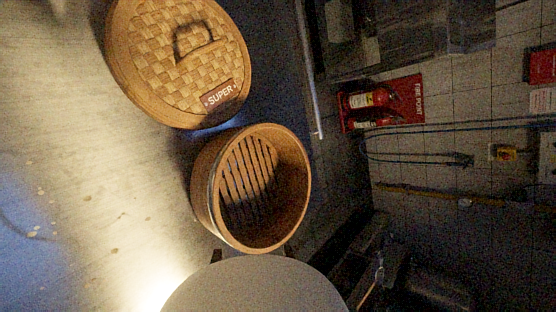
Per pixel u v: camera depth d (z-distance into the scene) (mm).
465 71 1486
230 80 239
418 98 1711
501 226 1593
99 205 186
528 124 1351
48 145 165
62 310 171
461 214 1752
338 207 1991
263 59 315
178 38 201
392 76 1817
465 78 1496
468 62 1462
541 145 1256
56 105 168
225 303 61
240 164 273
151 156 214
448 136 1662
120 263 197
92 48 183
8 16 152
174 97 201
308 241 1680
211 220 201
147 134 212
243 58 254
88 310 182
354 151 2205
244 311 58
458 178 1695
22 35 156
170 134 226
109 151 191
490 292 1768
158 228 219
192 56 185
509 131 1419
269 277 71
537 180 1317
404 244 2186
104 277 189
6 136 151
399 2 1109
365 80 1986
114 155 194
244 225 278
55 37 168
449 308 1579
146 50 184
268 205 307
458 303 1559
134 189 204
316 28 1743
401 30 1138
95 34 184
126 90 181
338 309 68
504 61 1345
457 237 1823
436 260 2004
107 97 190
